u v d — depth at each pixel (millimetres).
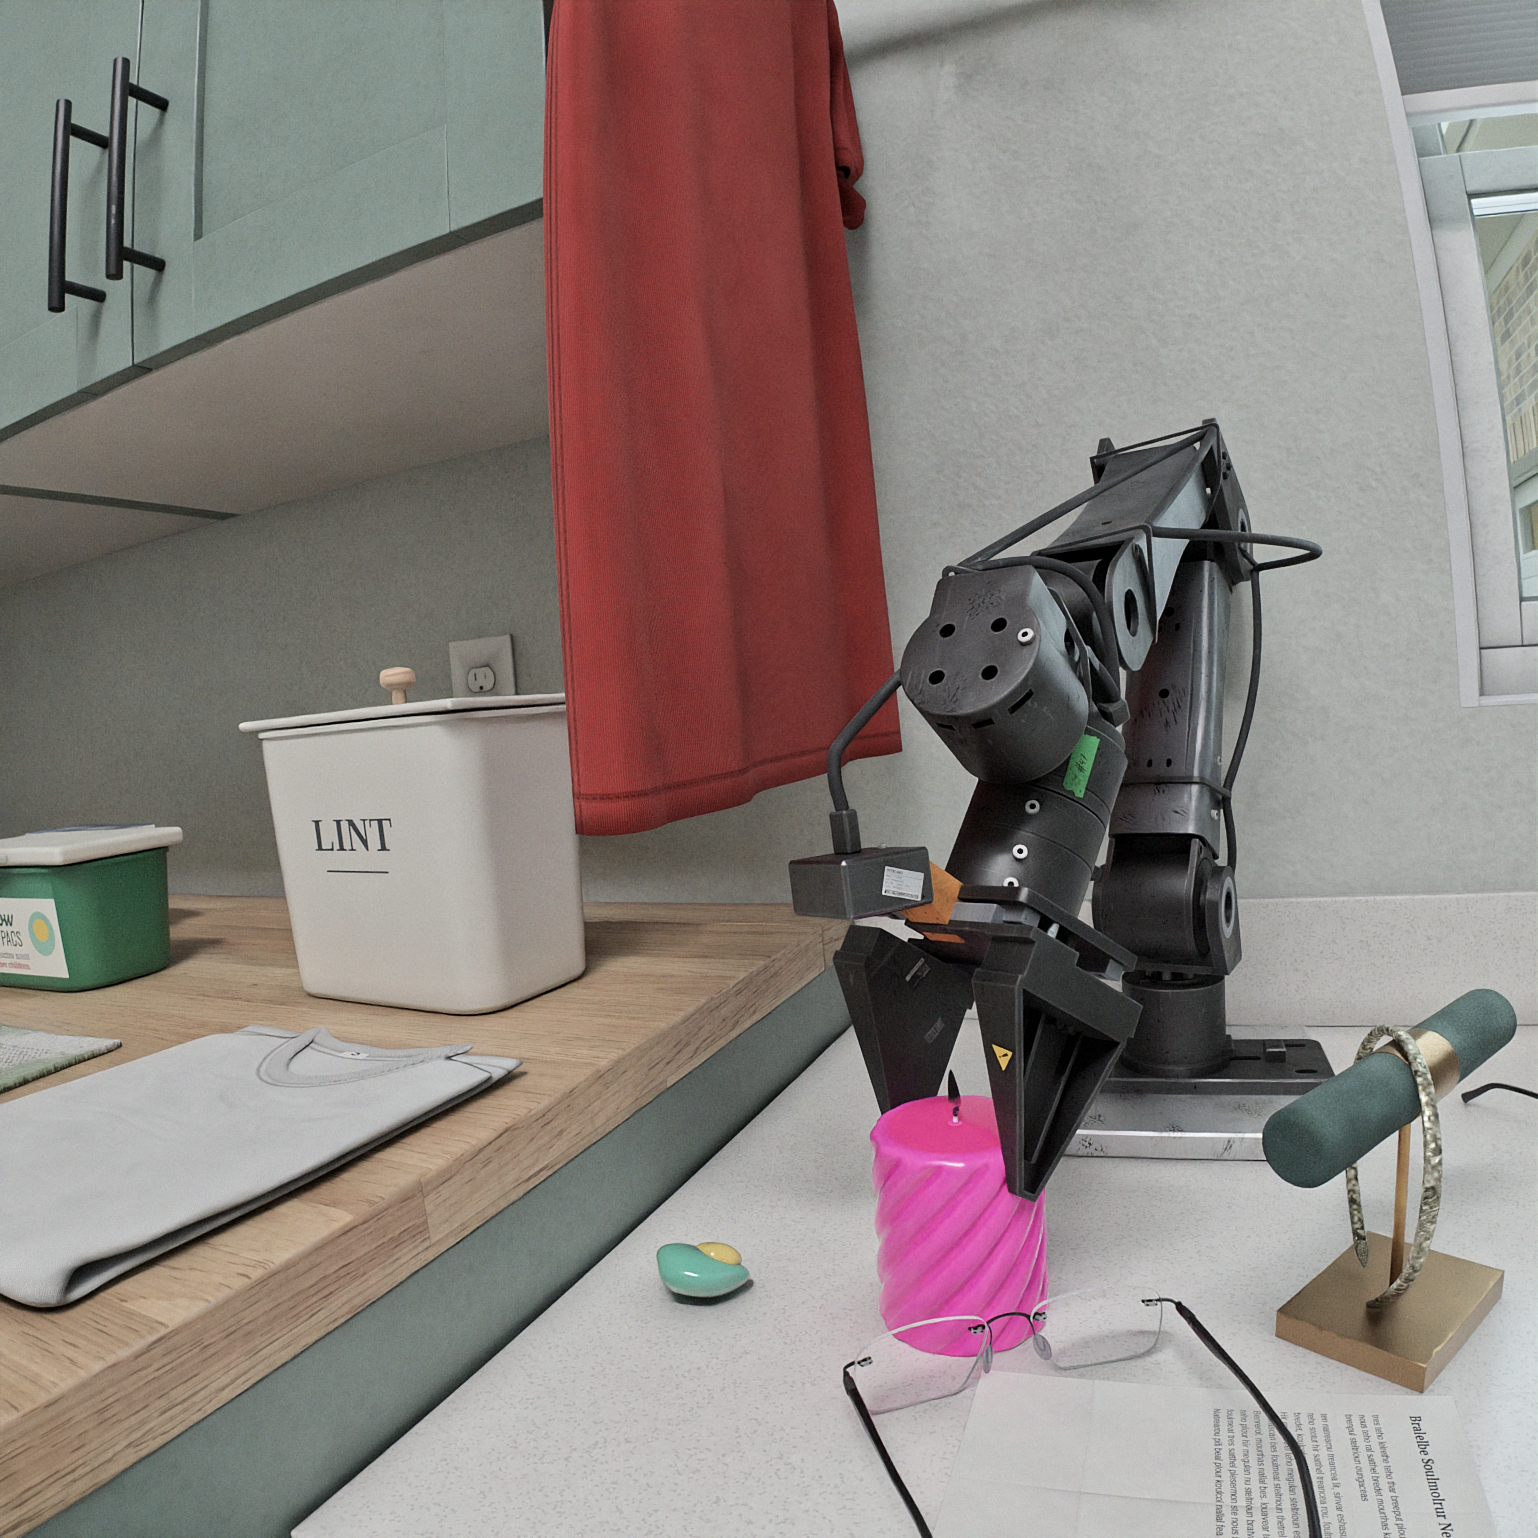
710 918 863
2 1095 497
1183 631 643
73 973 726
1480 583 763
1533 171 706
